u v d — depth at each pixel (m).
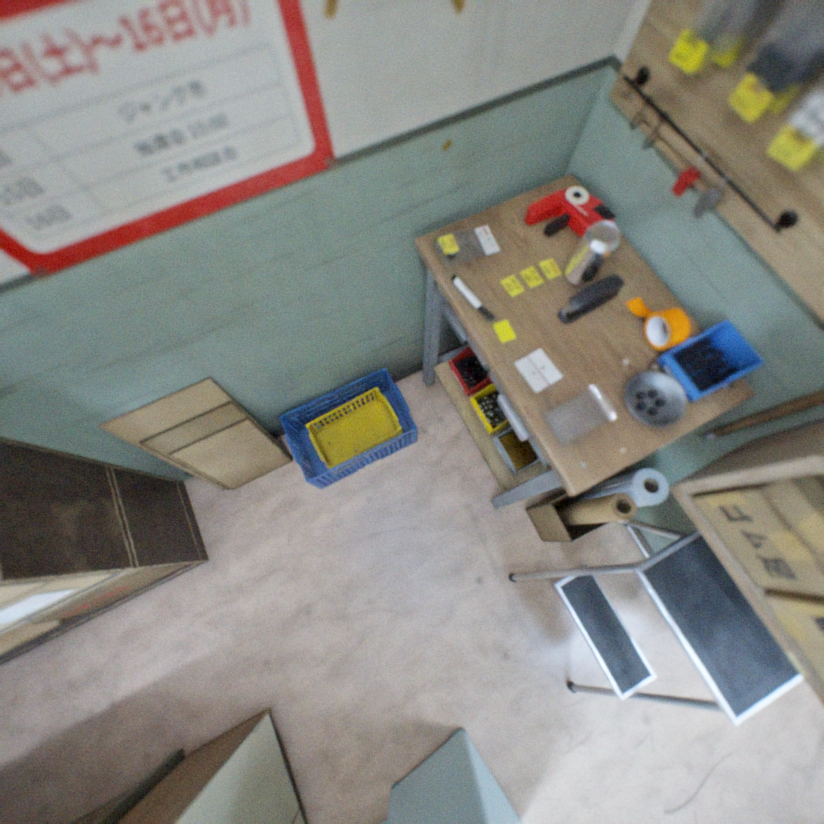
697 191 0.722
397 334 1.328
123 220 0.597
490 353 0.807
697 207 0.686
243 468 1.455
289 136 0.603
